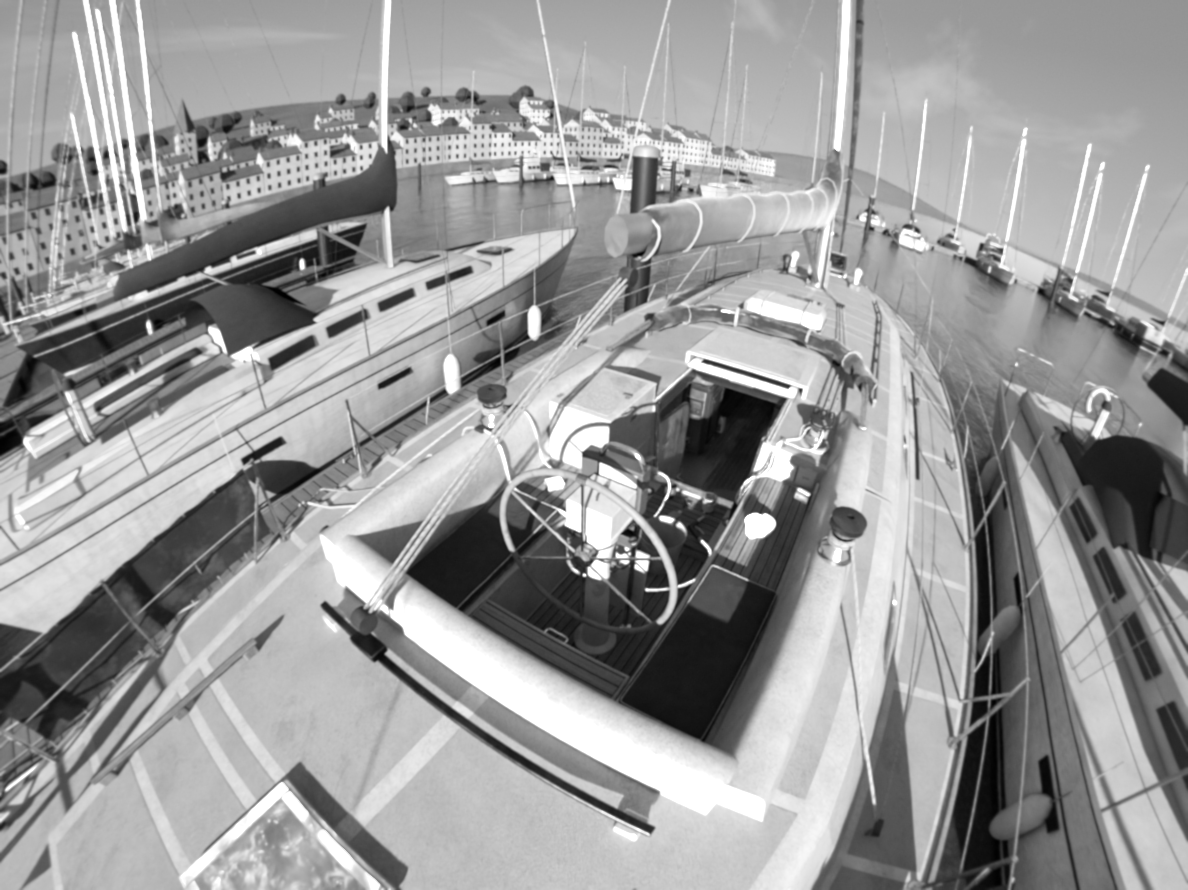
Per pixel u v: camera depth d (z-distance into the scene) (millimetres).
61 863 568
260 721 1251
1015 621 2677
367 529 1949
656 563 2776
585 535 1951
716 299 5470
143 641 1660
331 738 1270
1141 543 2230
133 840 716
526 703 1409
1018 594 2936
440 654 1585
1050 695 1929
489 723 1427
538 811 1178
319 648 1580
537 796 1222
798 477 2818
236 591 2242
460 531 2351
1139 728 1396
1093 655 1939
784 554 2384
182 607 1942
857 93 6714
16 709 909
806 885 1097
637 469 1942
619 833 1138
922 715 1834
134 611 1614
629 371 3639
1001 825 1674
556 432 2895
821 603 1709
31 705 978
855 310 5708
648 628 1915
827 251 6026
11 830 721
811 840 1111
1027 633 2554
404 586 1694
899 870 1194
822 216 4832
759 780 1138
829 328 4835
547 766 1314
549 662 1835
